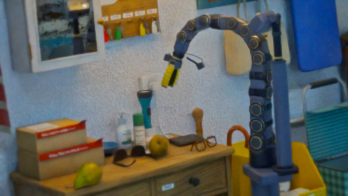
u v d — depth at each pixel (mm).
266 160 3572
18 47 3693
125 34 4033
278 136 3504
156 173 3690
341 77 4820
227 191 3931
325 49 4606
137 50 4102
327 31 4613
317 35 4576
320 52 4587
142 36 4110
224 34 4319
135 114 3949
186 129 4283
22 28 3647
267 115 3568
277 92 3475
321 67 4591
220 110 4386
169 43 4194
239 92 4443
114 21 3997
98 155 3765
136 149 3848
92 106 3995
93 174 3496
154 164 3738
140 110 4134
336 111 4509
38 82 3839
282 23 4424
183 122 4270
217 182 3895
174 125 4243
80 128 3724
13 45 3721
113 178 3594
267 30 3506
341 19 4789
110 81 4035
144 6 4078
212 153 3843
